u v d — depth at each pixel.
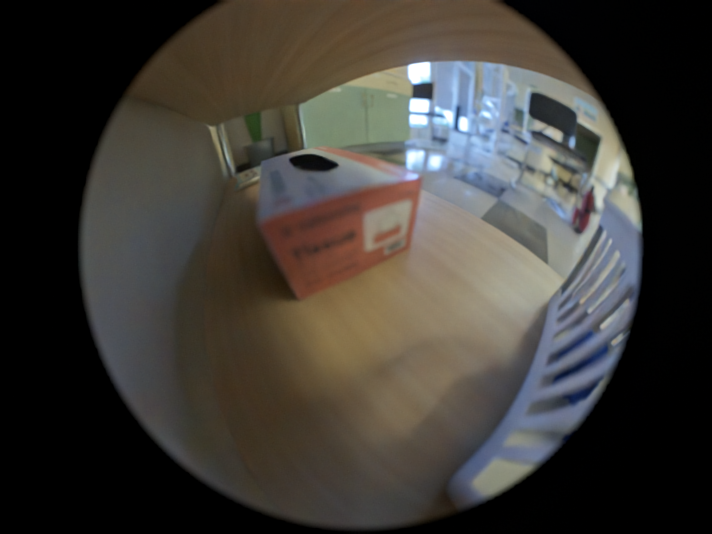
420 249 0.161
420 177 0.111
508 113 1.755
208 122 0.268
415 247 0.164
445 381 0.072
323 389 0.074
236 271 0.144
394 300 0.121
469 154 1.750
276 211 0.078
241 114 0.366
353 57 0.143
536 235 0.420
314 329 0.105
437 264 0.145
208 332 0.091
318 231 0.095
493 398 0.054
